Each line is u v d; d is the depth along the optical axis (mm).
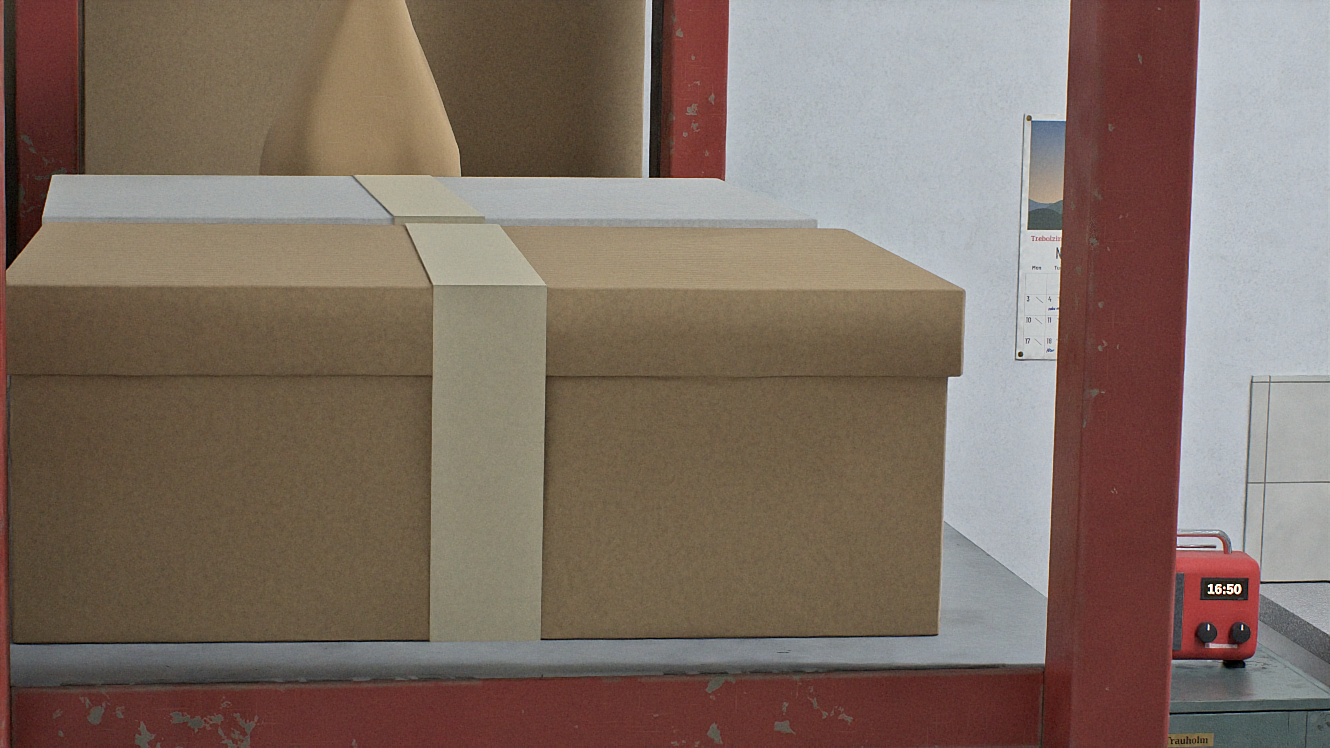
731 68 4321
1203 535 4170
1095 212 1016
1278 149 4472
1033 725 1073
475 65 1951
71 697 1015
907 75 4365
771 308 1084
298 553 1079
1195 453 4517
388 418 1076
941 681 1065
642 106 1977
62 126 1803
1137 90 1012
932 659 1078
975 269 4422
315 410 1072
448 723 1038
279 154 1609
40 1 1791
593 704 1045
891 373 1093
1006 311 4438
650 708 1049
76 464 1064
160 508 1070
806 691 1057
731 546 1099
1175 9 1010
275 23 1922
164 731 1022
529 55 1957
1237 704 3997
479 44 1950
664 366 1082
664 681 1048
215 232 1246
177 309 1057
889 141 4374
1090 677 1039
